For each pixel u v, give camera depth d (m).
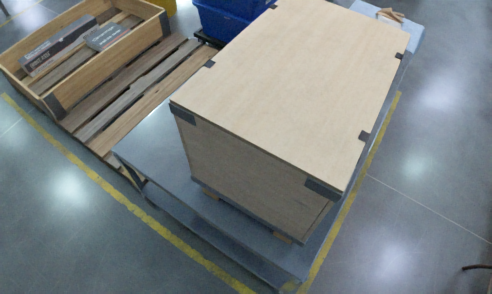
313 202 0.641
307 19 0.860
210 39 2.320
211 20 2.196
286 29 0.825
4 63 1.953
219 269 1.474
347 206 1.696
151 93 1.959
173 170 1.100
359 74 0.728
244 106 0.652
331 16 0.877
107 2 2.518
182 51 2.218
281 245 0.956
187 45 2.262
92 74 1.916
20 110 2.027
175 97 0.660
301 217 0.738
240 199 0.892
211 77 0.701
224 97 0.665
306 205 0.671
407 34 0.847
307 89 0.689
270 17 0.858
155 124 1.221
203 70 0.714
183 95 0.665
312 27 0.837
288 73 0.718
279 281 1.269
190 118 0.663
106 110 1.863
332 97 0.678
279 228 0.888
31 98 1.813
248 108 0.649
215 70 0.715
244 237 0.967
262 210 0.857
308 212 0.693
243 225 0.991
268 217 0.873
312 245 0.958
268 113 0.643
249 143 0.605
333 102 0.669
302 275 0.902
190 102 0.653
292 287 1.036
